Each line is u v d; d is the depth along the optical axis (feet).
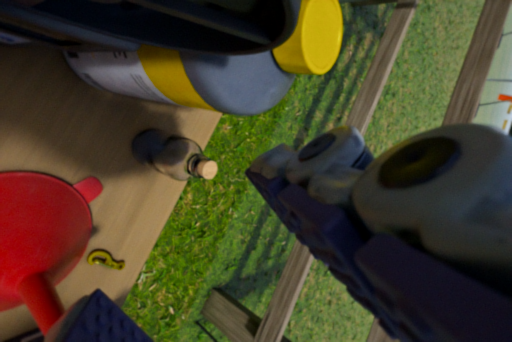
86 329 0.203
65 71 0.769
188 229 3.848
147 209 1.051
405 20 4.480
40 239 0.659
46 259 0.643
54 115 0.773
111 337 0.219
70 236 0.748
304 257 3.780
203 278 4.285
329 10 0.401
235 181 4.331
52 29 0.341
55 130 0.783
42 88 0.741
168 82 0.490
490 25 3.766
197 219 3.929
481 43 3.731
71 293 0.914
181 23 0.354
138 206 1.021
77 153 0.836
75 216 0.795
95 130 0.858
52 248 0.671
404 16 4.520
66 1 0.328
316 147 0.171
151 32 0.359
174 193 1.125
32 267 0.613
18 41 0.521
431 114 12.944
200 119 1.138
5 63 0.677
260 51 0.285
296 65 0.403
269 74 0.442
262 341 3.622
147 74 0.516
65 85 0.776
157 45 0.361
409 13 4.495
